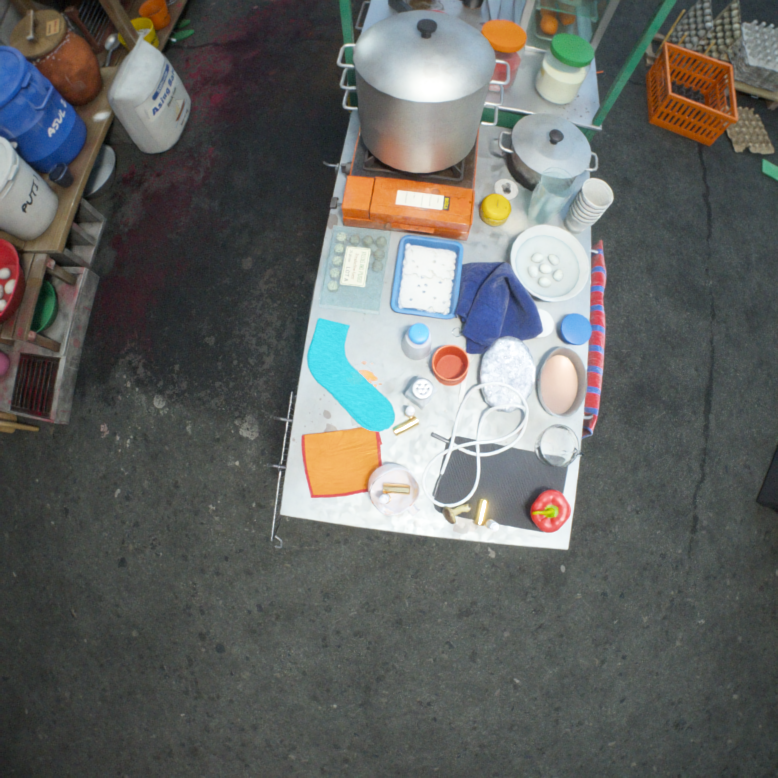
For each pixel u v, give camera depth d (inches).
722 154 78.12
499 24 35.11
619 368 72.36
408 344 37.40
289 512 38.71
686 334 73.18
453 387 40.02
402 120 30.95
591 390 41.66
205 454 70.43
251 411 71.26
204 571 68.24
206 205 75.48
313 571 68.45
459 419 39.70
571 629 67.39
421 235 41.65
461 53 27.57
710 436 71.09
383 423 39.20
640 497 69.90
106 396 71.42
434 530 38.60
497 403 38.13
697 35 72.18
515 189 42.08
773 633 66.70
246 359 72.22
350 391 39.63
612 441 70.96
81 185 64.27
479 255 41.45
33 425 70.72
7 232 58.42
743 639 66.67
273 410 71.30
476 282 39.01
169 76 65.51
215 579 68.11
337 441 39.04
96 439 70.55
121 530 68.81
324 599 67.94
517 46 34.81
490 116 43.07
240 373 71.96
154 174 76.42
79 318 70.07
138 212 75.45
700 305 73.86
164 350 72.36
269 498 69.72
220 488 69.83
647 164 77.22
